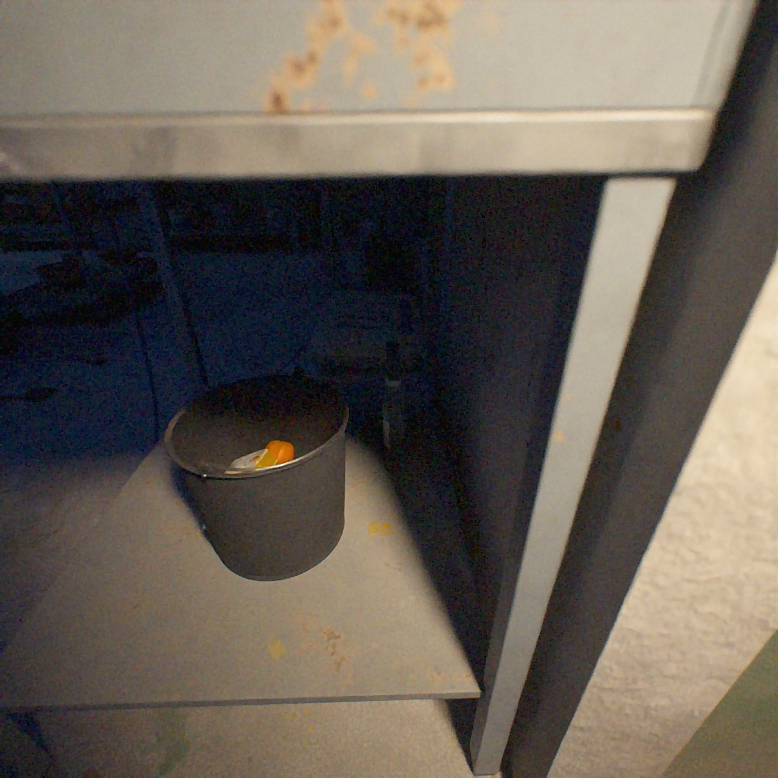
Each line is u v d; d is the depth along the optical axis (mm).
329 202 2392
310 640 649
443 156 233
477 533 914
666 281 293
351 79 214
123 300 2849
